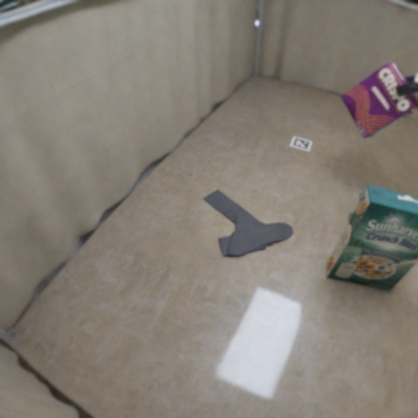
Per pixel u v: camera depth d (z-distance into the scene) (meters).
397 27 1.122
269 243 0.816
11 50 0.426
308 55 1.491
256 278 0.743
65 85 0.584
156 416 0.508
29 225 0.625
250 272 0.756
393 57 1.249
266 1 1.365
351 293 0.699
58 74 0.552
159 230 0.856
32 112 0.534
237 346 0.619
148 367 0.583
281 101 1.450
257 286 0.726
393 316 0.641
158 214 0.900
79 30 0.541
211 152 1.121
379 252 0.604
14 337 0.607
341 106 1.446
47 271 0.736
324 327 0.640
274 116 1.330
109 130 0.770
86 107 0.668
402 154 1.146
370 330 0.623
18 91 0.484
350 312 0.662
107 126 0.757
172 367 0.585
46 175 0.644
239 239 0.812
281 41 1.510
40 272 0.714
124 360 0.592
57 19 0.481
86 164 0.755
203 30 1.019
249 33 1.438
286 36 1.463
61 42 0.519
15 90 0.477
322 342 0.614
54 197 0.694
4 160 0.502
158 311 0.680
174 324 0.657
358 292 0.699
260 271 0.757
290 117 1.328
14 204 0.567
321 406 0.510
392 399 0.497
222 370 0.580
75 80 0.602
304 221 0.875
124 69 0.744
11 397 0.305
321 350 0.600
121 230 0.856
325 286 0.718
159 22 0.764
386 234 0.559
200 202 0.934
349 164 1.079
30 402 0.347
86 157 0.745
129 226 0.867
